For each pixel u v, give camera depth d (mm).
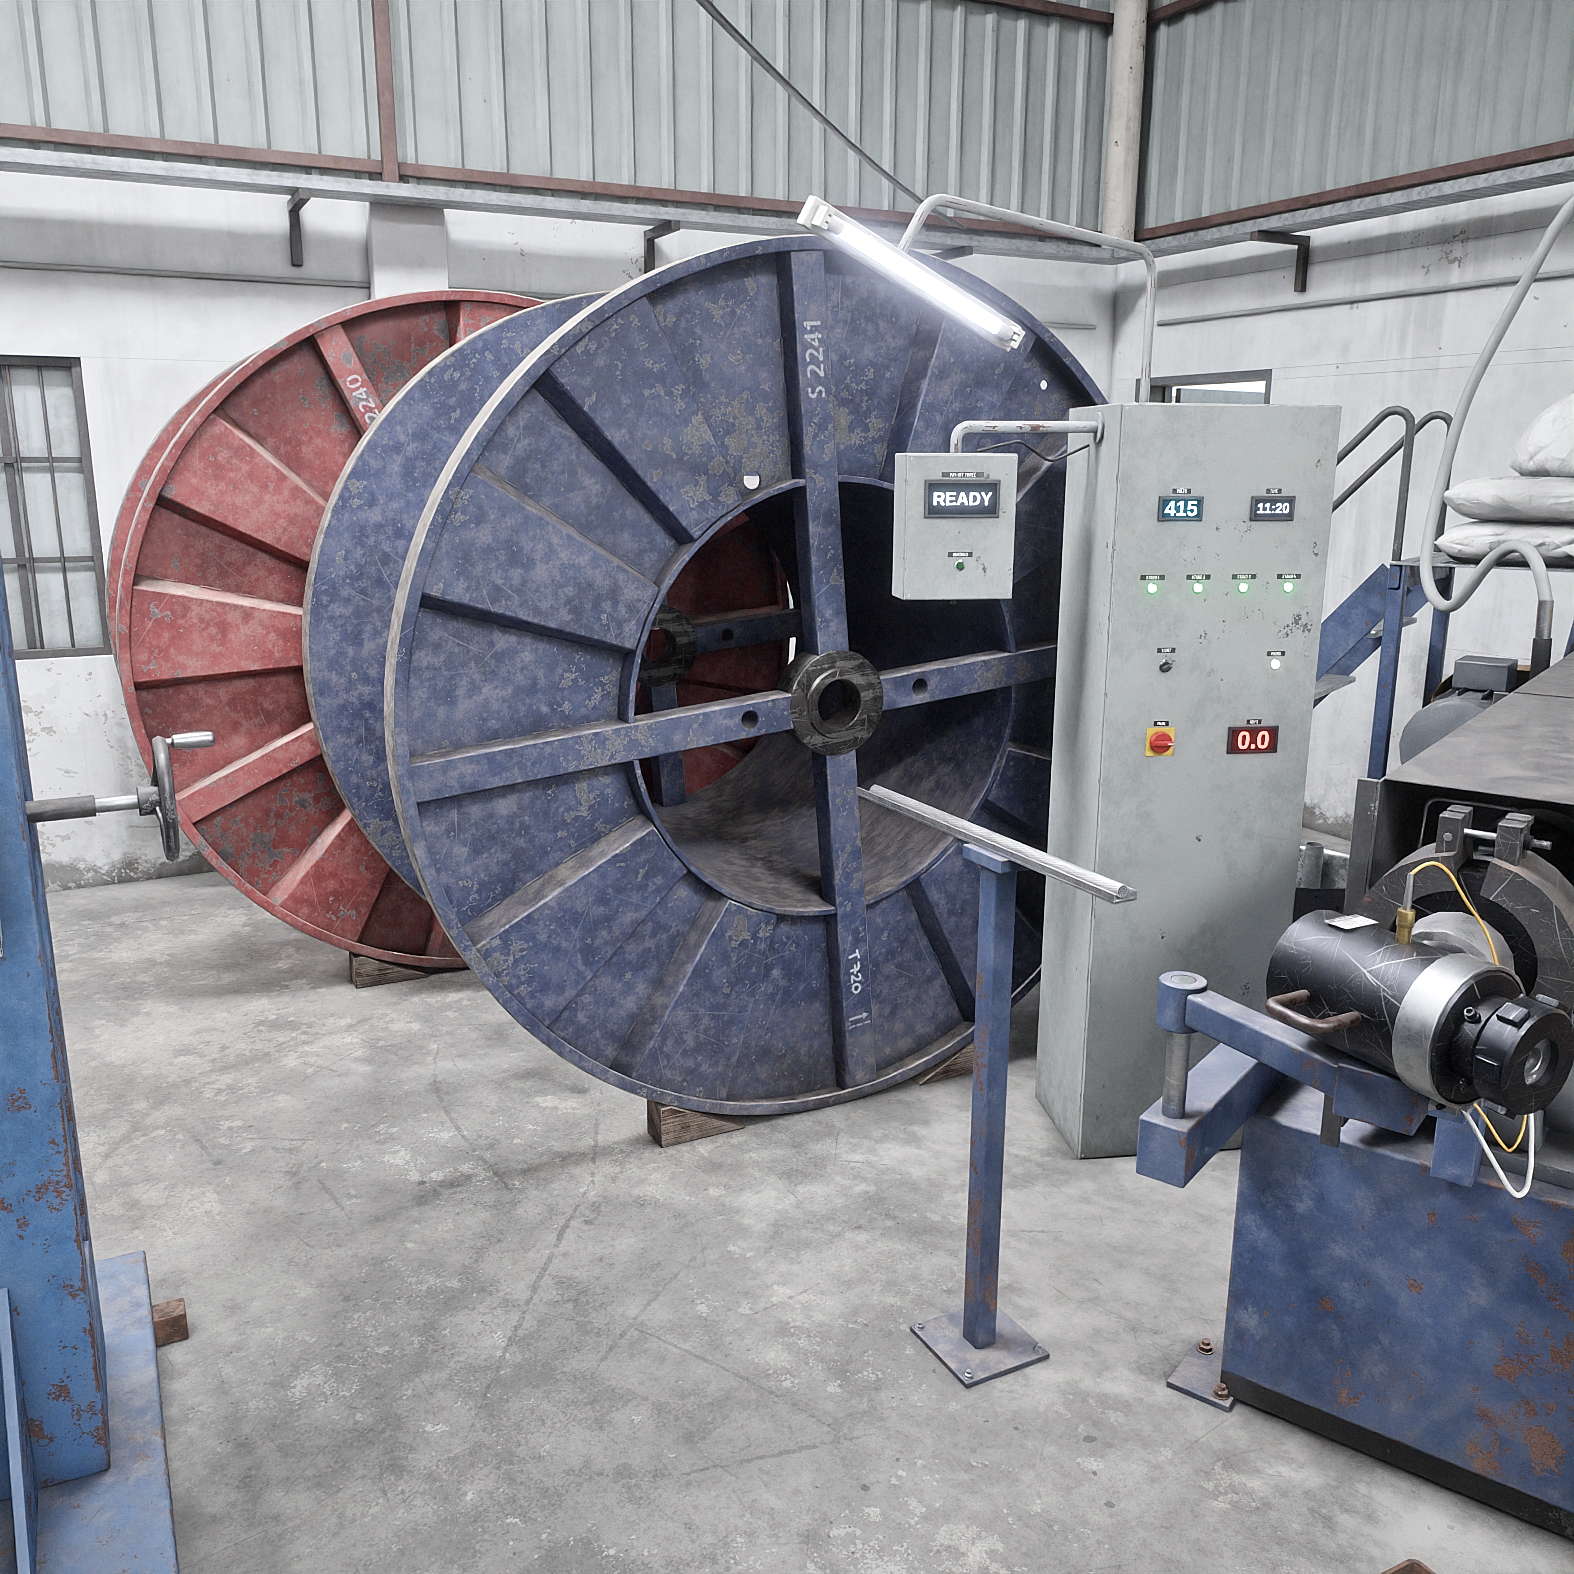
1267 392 6465
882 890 3669
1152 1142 2107
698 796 4702
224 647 4124
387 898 4595
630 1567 2167
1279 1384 2401
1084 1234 3101
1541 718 2559
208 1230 3108
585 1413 2516
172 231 5230
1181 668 3157
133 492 4985
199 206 5254
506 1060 3990
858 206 6776
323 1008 4364
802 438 3262
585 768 3180
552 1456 2407
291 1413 2514
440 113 5827
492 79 5882
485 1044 4099
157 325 5274
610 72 6116
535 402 3022
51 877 5514
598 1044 3435
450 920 3098
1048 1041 3640
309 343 4121
